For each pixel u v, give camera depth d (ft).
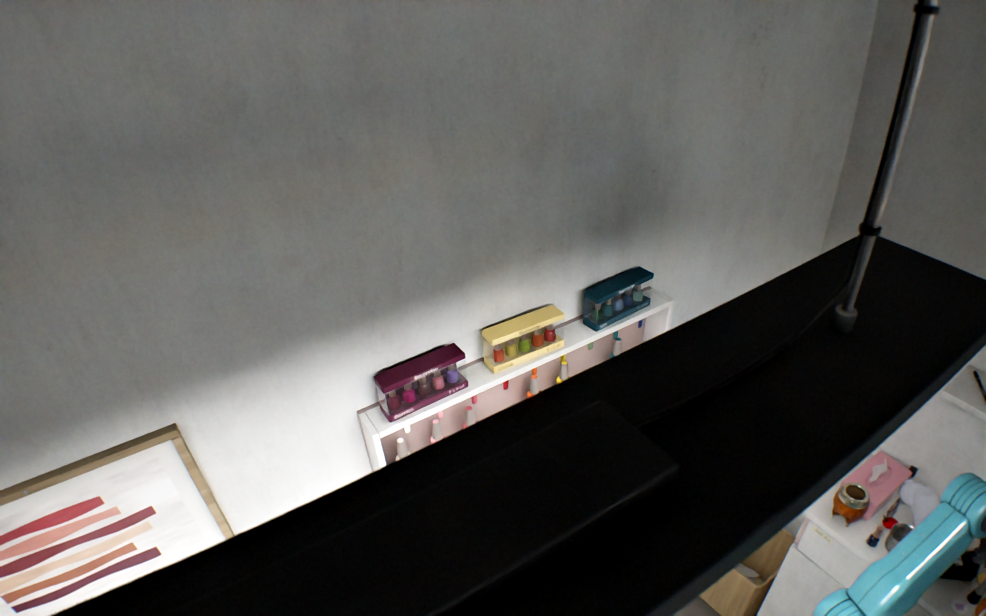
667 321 4.054
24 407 2.270
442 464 1.218
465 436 1.282
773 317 1.576
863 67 4.380
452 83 2.638
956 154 4.007
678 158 3.688
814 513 5.008
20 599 2.614
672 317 4.510
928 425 4.916
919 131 4.198
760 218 4.534
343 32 2.284
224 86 2.147
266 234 2.511
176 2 1.926
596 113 3.163
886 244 1.882
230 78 2.145
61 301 2.176
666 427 1.261
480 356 3.577
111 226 2.158
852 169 4.814
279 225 2.524
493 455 1.136
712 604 7.053
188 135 2.160
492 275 3.316
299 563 0.958
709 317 1.598
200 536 3.047
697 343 1.504
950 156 4.053
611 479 1.065
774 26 3.596
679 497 1.103
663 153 3.593
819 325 1.529
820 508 5.045
